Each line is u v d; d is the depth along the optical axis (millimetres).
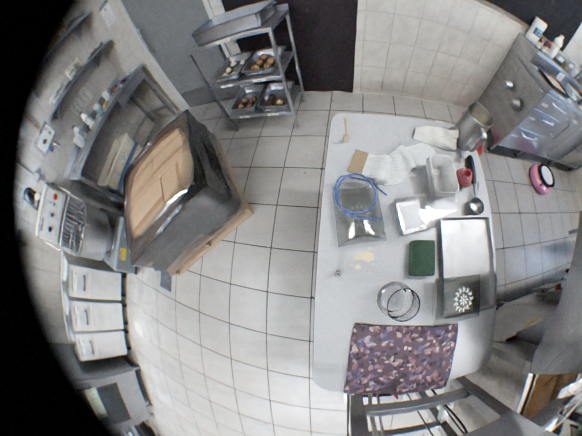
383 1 843
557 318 196
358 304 435
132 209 716
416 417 706
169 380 624
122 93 727
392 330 405
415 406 302
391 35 1102
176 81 1264
